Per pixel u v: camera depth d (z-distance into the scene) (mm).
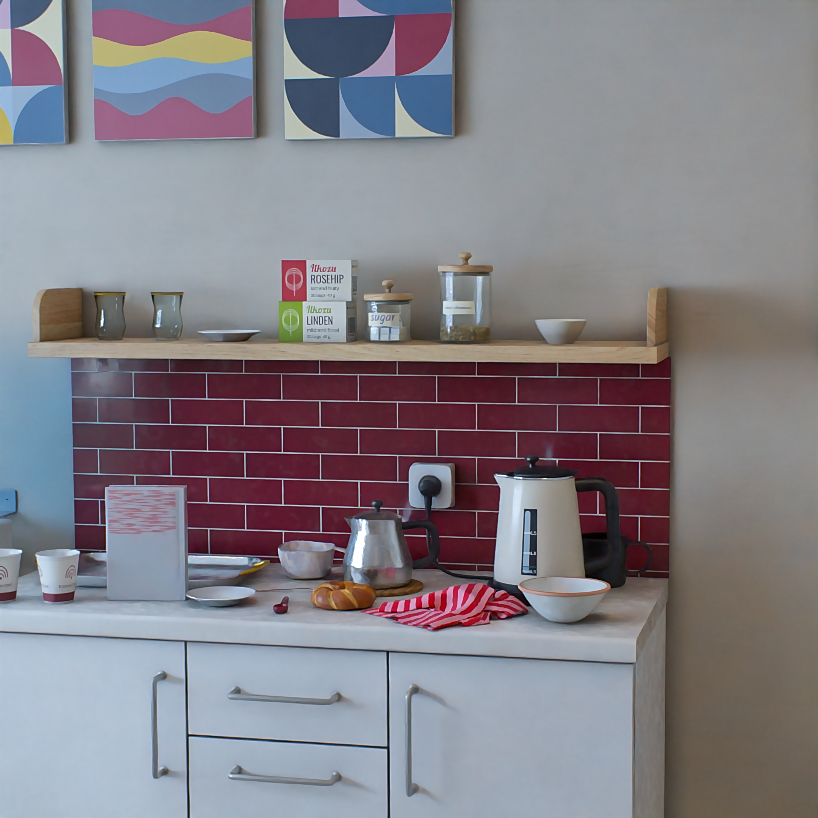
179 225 3359
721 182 3111
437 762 2789
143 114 3333
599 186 3162
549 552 2939
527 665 2741
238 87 3284
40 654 2938
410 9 3193
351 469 3311
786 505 3133
